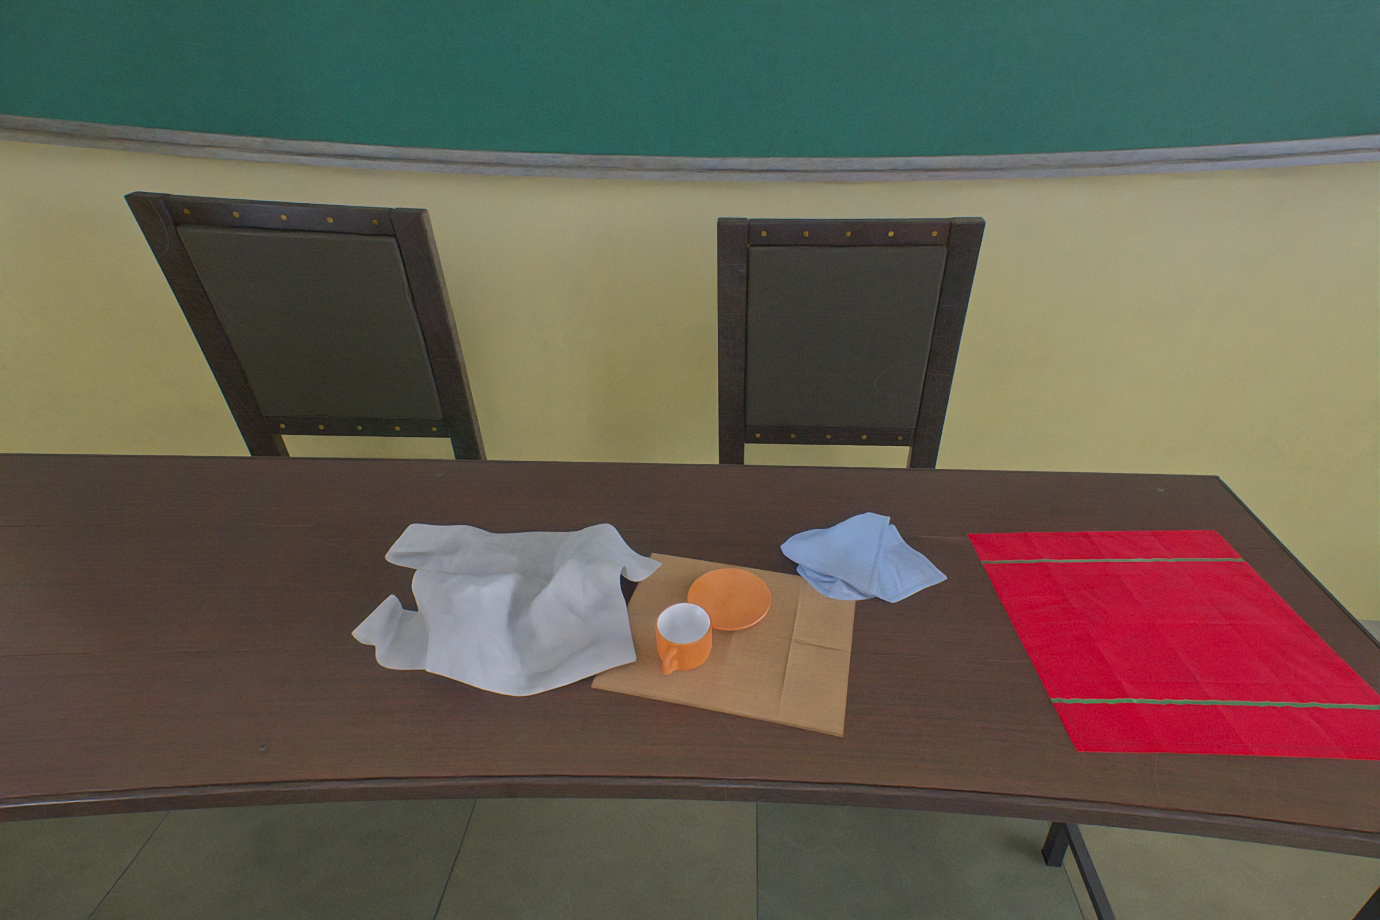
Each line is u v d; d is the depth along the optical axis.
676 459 1.886
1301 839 0.672
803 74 1.382
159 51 1.419
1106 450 1.831
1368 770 0.716
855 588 0.861
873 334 1.511
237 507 1.013
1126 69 1.374
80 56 1.433
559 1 1.337
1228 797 0.687
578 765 0.696
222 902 1.503
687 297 1.642
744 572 0.881
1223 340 1.668
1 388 1.834
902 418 1.619
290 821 1.617
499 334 1.708
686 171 1.459
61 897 1.535
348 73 1.416
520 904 1.470
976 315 1.647
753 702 0.745
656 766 0.694
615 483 1.053
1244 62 1.371
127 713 0.760
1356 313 1.632
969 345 1.687
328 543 0.952
